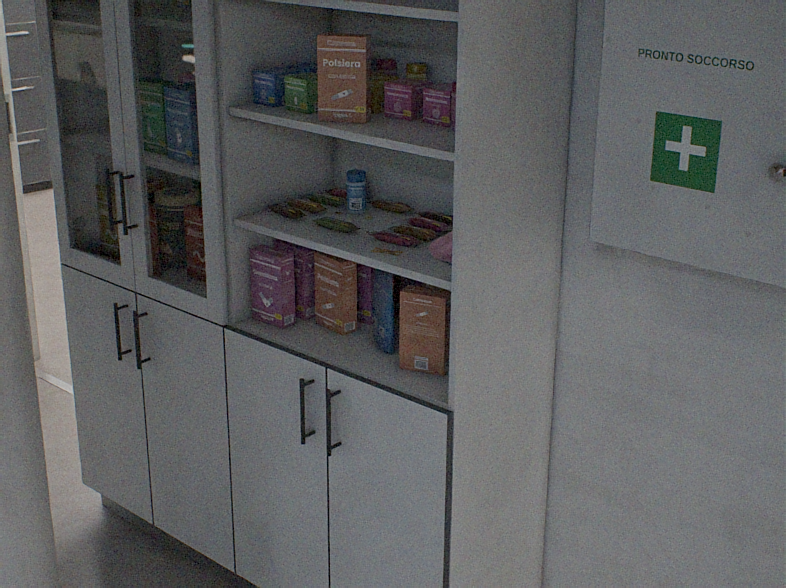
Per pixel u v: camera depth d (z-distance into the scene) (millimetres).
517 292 2394
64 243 3140
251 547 2909
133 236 2905
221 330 2756
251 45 2579
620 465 2546
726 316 2273
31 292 4441
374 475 2514
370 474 2522
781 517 2306
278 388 2664
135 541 3317
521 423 2534
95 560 3224
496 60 2148
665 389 2414
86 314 3159
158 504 3162
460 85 2099
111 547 3287
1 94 1649
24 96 6649
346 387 2501
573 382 2575
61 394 4244
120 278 2997
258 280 2719
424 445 2382
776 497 2302
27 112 6688
